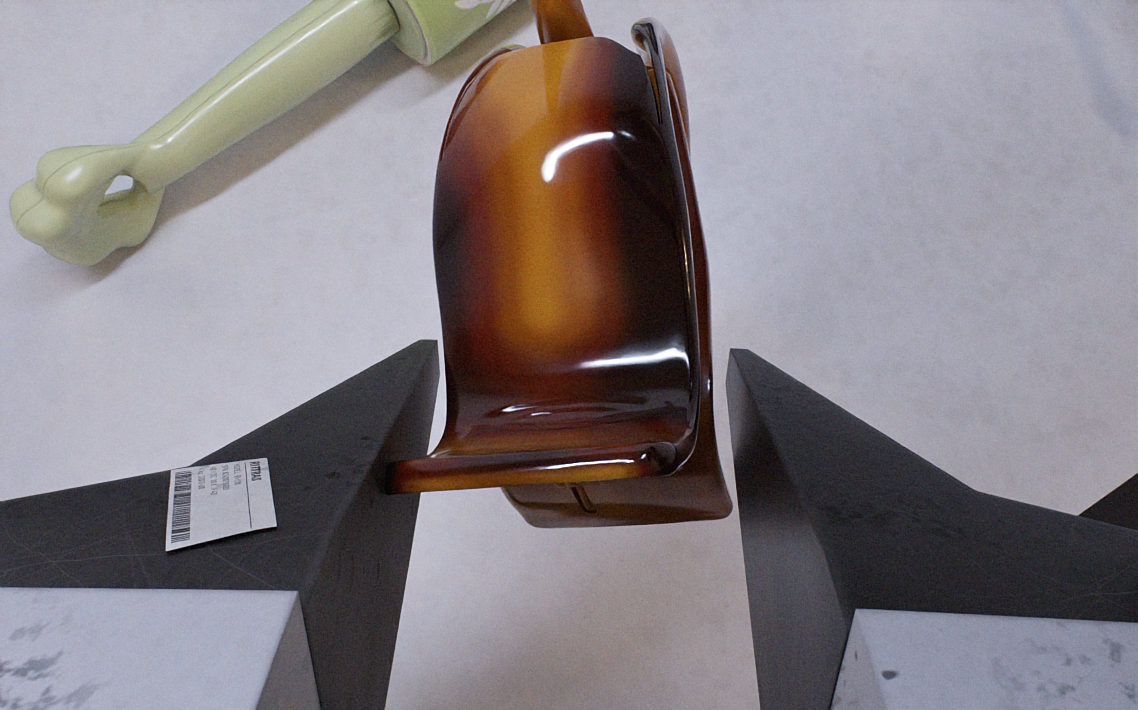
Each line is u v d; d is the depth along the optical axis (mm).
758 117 300
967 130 304
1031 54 312
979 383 284
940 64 309
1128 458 282
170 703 61
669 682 258
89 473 260
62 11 292
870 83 306
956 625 68
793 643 87
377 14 266
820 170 297
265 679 63
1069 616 72
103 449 262
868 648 66
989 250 295
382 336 275
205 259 277
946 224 296
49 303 271
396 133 290
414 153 289
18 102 284
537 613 259
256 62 257
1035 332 289
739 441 118
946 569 75
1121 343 290
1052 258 295
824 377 281
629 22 305
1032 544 79
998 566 76
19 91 285
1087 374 287
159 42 292
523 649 257
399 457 104
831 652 74
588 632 259
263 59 257
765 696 99
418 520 263
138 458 262
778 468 95
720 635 261
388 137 290
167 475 87
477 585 260
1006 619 68
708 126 298
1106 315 292
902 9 313
